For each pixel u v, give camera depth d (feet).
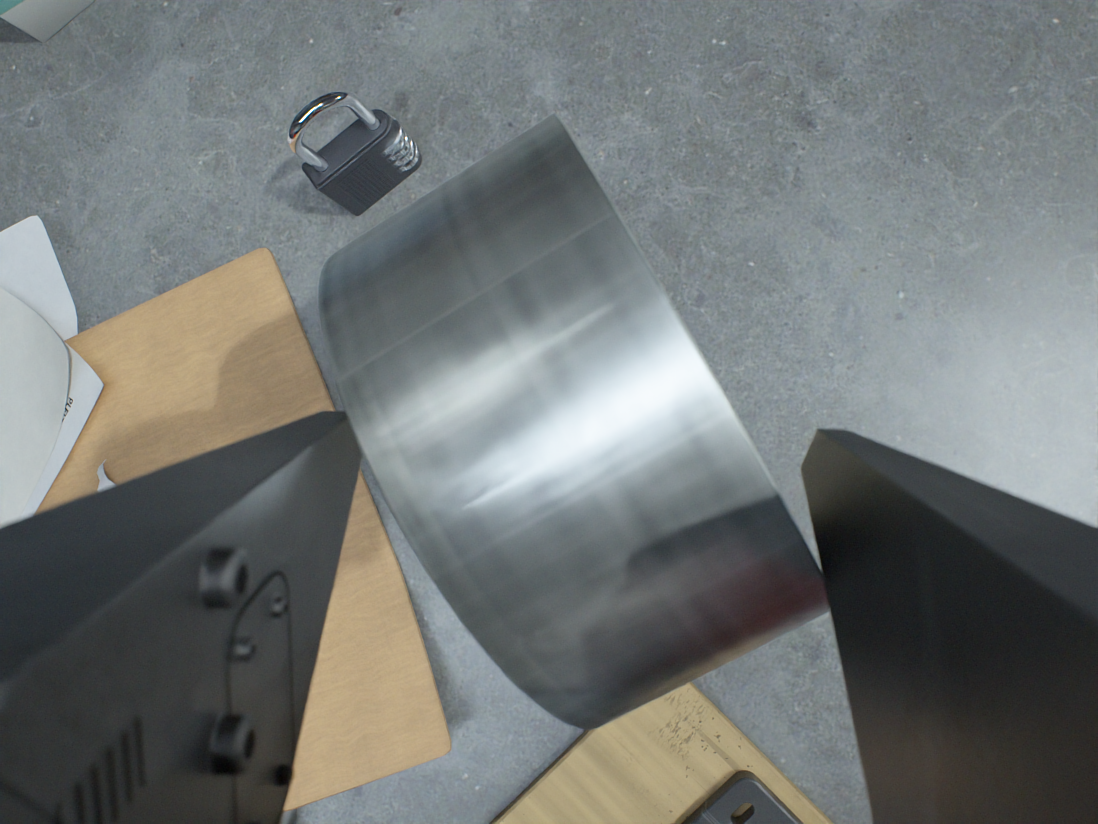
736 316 1.456
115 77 1.583
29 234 1.600
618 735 1.443
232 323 1.544
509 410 0.387
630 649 0.425
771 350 1.450
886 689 0.347
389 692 1.463
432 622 1.515
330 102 1.185
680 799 1.431
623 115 1.478
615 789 1.444
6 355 1.591
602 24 1.482
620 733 1.443
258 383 1.538
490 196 0.434
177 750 0.246
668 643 0.429
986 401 1.411
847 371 1.436
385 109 1.525
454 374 0.396
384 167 1.424
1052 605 0.234
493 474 0.389
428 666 1.466
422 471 0.395
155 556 0.235
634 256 0.382
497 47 1.502
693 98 1.464
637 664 0.435
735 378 1.457
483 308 0.400
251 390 1.539
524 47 1.497
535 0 1.495
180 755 0.248
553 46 1.491
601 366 0.380
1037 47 1.401
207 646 0.266
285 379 1.532
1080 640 0.221
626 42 1.477
